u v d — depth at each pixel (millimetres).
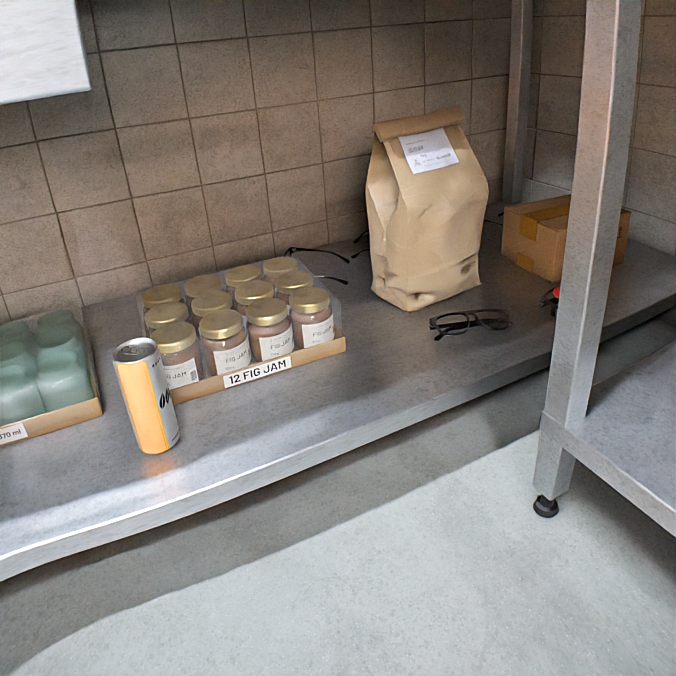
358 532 763
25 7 371
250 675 576
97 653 611
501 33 1360
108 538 584
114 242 1116
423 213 902
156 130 1076
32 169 999
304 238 1314
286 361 819
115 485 631
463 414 981
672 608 615
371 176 964
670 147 1088
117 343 944
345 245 1288
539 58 1367
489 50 1362
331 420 714
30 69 387
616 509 744
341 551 735
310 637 615
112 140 1046
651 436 626
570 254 594
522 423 945
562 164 1384
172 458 670
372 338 893
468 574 680
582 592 633
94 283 1127
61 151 1012
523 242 1078
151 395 640
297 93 1178
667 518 532
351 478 861
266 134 1179
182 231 1172
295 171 1241
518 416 962
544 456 715
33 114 967
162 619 646
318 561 722
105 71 998
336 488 844
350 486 846
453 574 683
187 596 678
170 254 1178
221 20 1057
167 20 1014
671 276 1006
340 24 1167
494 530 742
